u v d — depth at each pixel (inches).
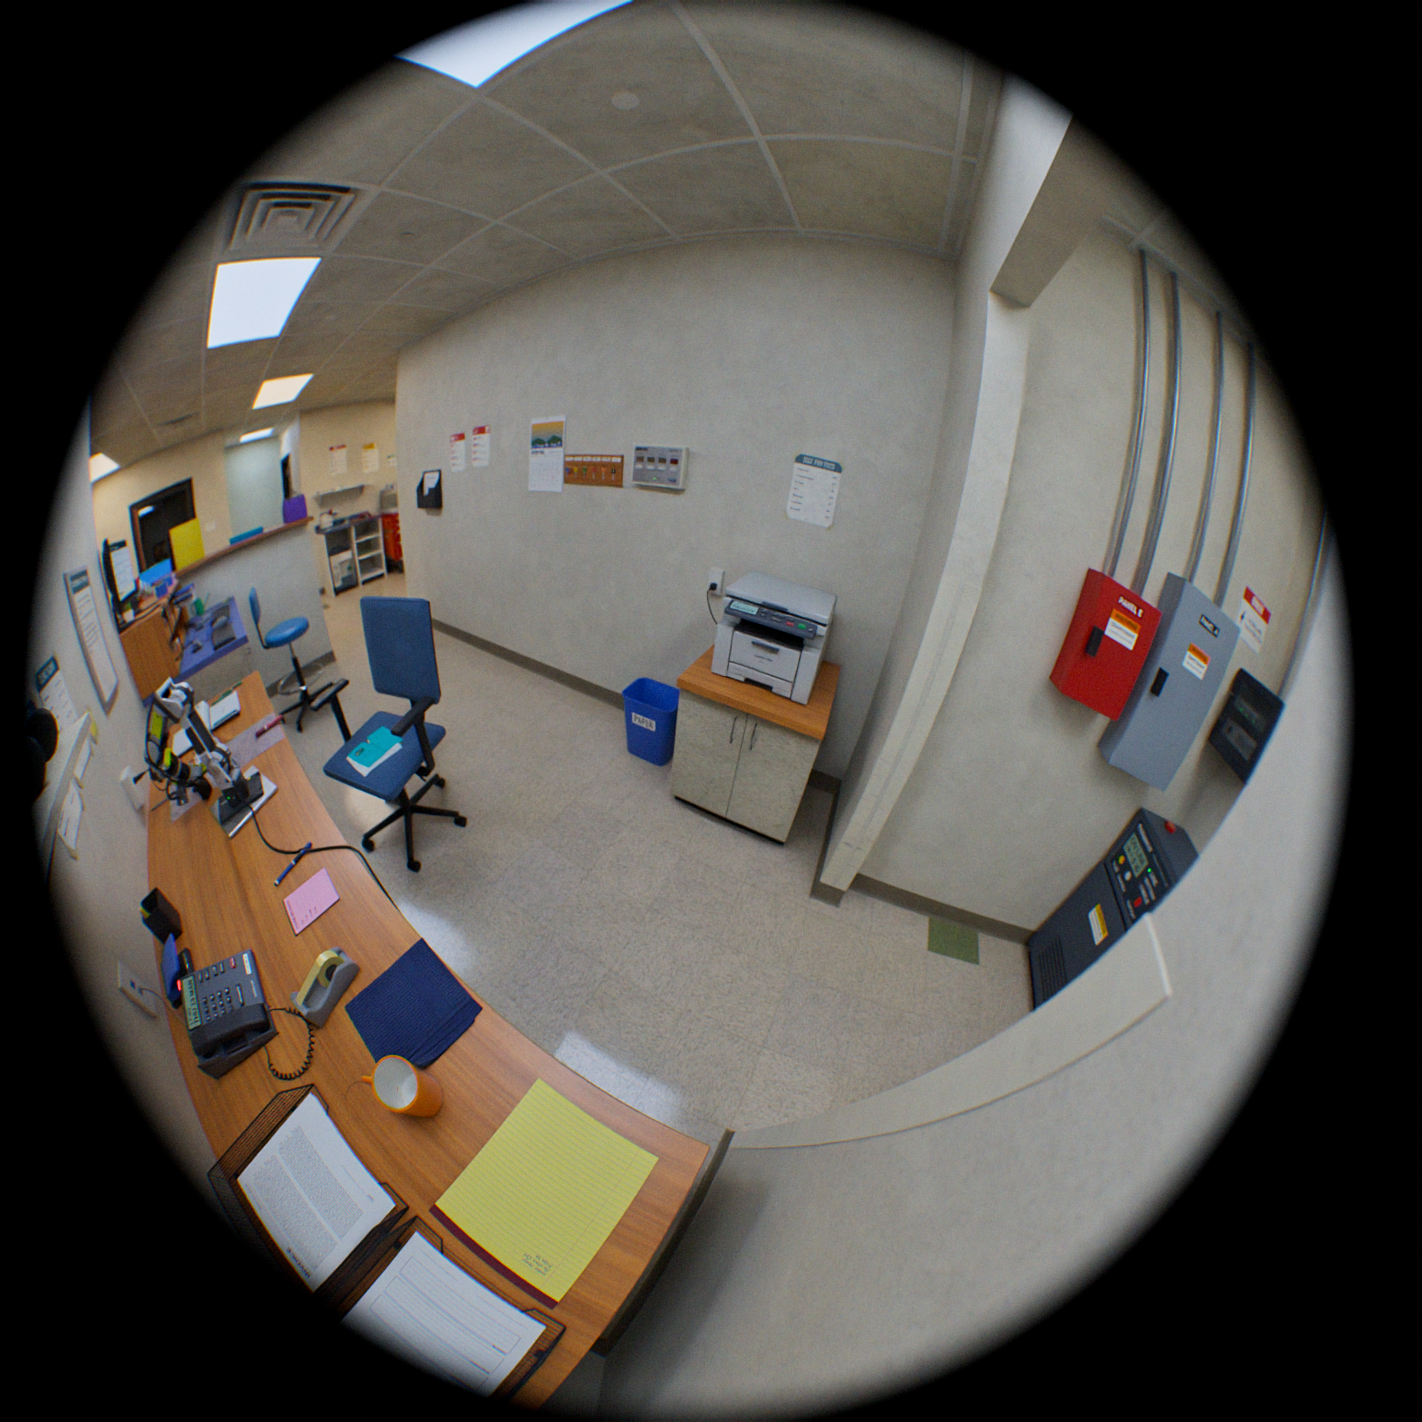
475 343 71.94
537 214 33.09
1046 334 19.40
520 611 104.45
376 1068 11.61
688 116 14.51
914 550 57.03
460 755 79.49
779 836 66.78
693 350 56.77
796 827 75.26
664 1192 12.02
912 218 24.52
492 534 97.33
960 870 52.38
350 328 52.19
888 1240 4.48
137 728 17.87
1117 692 28.13
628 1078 36.53
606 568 85.99
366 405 137.93
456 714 91.02
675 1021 43.73
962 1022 41.08
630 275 52.38
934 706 40.87
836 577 65.46
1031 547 31.69
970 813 48.13
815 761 83.15
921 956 51.89
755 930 56.50
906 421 48.21
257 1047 9.42
